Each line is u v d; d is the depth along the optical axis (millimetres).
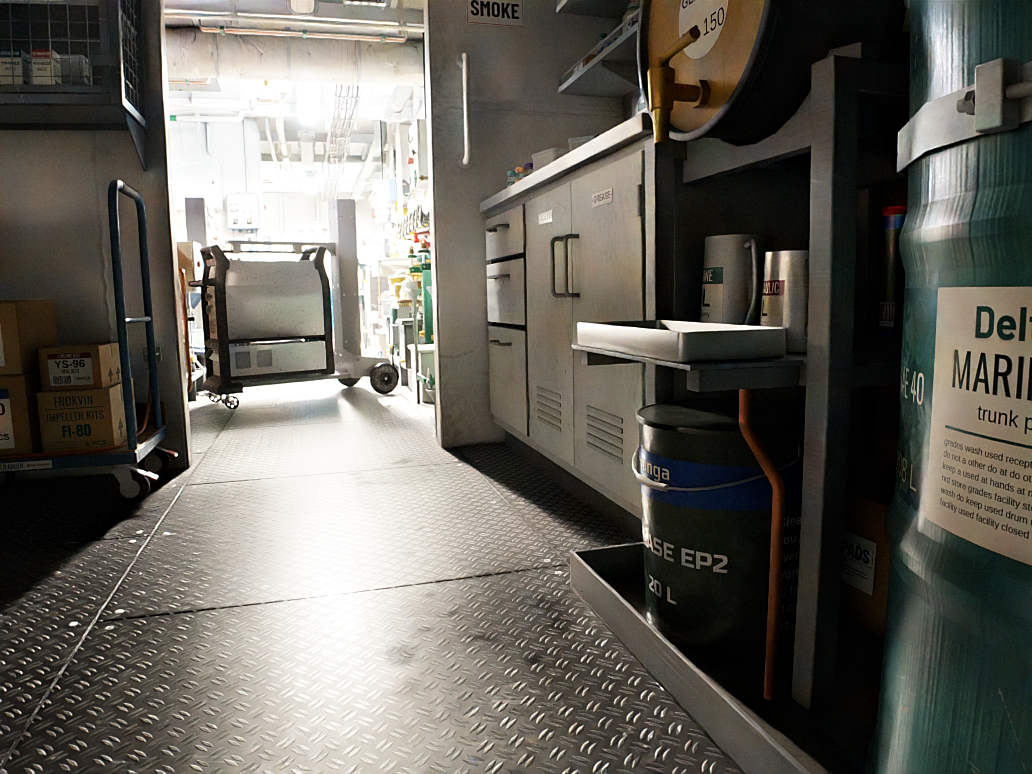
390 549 1570
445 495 1993
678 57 1076
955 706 559
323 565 1479
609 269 1497
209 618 1230
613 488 1542
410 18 4046
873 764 737
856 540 1128
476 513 1821
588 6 2414
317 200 10621
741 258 1134
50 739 870
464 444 2632
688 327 1136
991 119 471
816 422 865
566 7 2421
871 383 863
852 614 1147
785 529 1008
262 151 7813
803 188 1406
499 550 1551
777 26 858
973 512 538
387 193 6143
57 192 2156
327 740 879
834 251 824
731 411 1153
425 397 3758
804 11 857
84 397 1872
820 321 847
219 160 6312
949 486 566
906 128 642
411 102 6049
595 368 1603
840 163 812
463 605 1275
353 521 1773
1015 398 496
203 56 4160
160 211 2250
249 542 1626
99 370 1891
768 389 1438
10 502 1970
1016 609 495
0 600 1298
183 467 2365
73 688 994
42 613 1244
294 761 837
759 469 986
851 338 846
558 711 937
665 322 1209
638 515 1468
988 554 524
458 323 2574
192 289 4034
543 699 966
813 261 853
